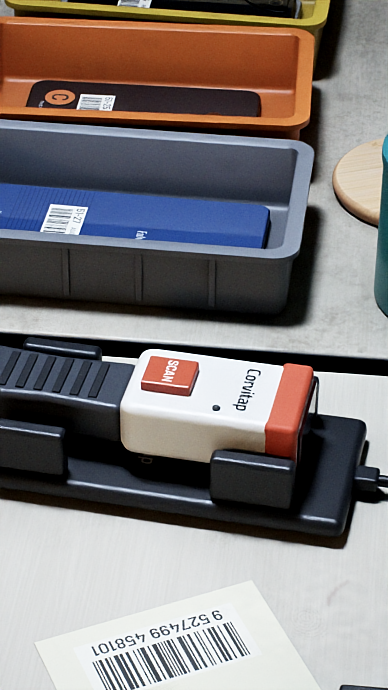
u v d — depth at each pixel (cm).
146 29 121.2
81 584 87.0
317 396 93.3
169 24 121.7
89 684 82.1
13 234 102.1
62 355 94.8
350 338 102.4
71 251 102.6
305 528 88.9
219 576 87.5
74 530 90.0
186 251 100.9
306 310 104.4
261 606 85.9
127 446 90.4
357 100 123.1
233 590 86.7
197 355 92.3
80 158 111.8
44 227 108.4
